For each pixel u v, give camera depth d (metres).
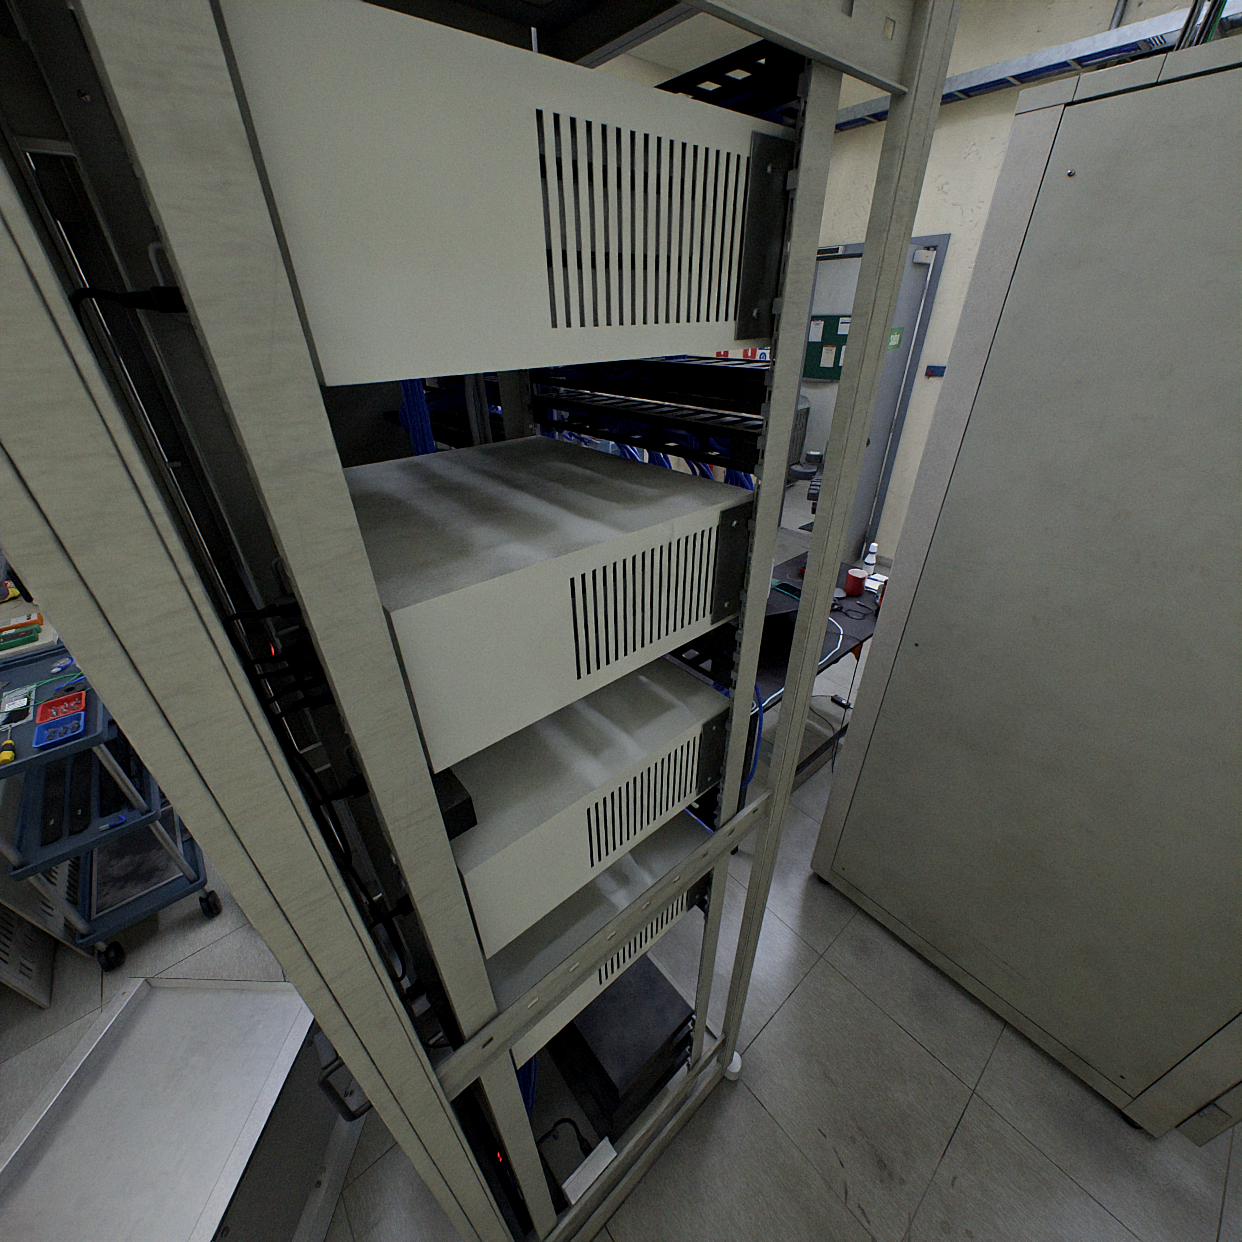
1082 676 1.069
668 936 1.756
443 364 0.321
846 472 0.587
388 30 0.249
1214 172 0.743
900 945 1.717
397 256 0.285
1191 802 1.004
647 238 0.378
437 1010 1.125
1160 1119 1.256
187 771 0.267
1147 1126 1.286
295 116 0.240
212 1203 0.912
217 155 0.204
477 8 0.642
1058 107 0.834
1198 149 0.746
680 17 0.577
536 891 0.603
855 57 0.385
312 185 0.252
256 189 0.215
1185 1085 1.187
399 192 0.275
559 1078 1.357
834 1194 1.239
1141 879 1.113
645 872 0.831
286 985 1.221
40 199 0.488
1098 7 2.487
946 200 3.153
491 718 0.457
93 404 0.198
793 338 0.466
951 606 1.218
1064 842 1.206
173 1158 0.990
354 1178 1.277
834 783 1.682
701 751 0.728
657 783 0.688
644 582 0.520
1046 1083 1.407
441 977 0.521
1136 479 0.910
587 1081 1.189
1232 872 0.993
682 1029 1.198
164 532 0.226
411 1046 0.477
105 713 1.526
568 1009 0.775
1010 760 1.235
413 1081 0.499
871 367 0.537
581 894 0.802
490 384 1.026
